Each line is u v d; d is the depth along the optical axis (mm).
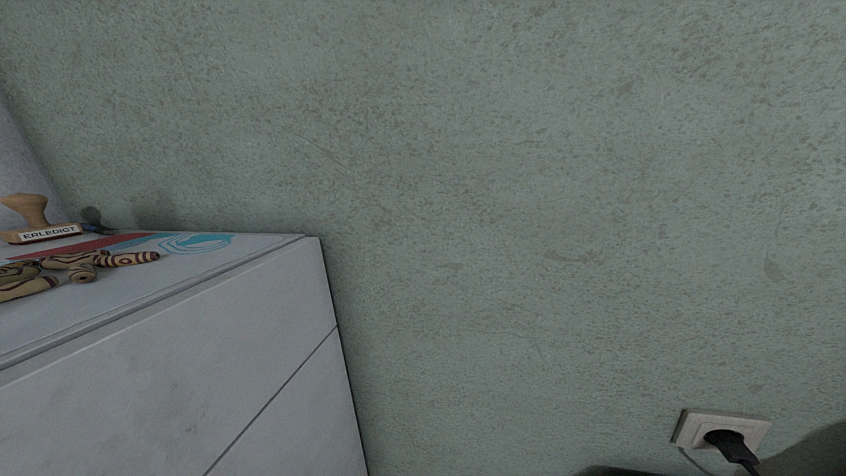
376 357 406
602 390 358
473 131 270
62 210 400
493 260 317
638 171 258
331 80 275
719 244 270
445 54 250
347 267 355
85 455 134
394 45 254
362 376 427
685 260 281
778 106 224
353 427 423
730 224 262
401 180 301
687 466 382
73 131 350
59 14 297
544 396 379
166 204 368
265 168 323
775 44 211
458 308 350
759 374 313
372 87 271
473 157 279
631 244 284
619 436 383
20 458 115
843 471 341
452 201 299
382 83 268
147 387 158
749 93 224
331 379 356
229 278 209
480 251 316
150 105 319
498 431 420
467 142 275
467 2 233
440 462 473
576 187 273
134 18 285
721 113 232
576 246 294
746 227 260
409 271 342
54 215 393
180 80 301
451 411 422
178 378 174
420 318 366
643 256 286
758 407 329
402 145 286
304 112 291
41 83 332
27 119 355
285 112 295
